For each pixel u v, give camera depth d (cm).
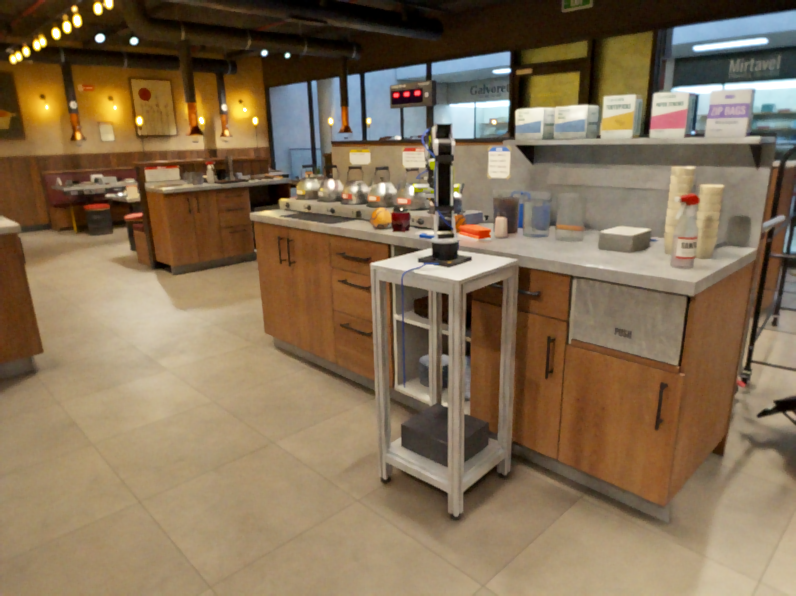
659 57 602.7
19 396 302.9
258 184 615.5
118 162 973.6
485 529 192.1
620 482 195.9
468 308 253.3
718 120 194.1
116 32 788.3
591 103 671.5
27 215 892.5
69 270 609.3
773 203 271.3
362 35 904.2
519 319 212.6
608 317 186.0
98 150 948.7
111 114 952.1
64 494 216.4
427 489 214.9
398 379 278.3
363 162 354.1
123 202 679.2
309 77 1027.3
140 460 238.9
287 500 210.2
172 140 1033.0
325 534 191.6
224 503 209.2
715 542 182.8
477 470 202.7
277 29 847.7
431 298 223.8
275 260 334.5
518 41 705.4
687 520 193.6
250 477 225.2
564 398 205.5
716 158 208.9
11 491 218.9
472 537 188.4
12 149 862.6
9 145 858.9
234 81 1095.1
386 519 198.5
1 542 190.4
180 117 1035.1
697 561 174.9
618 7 608.8
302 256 312.2
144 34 634.3
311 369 330.2
